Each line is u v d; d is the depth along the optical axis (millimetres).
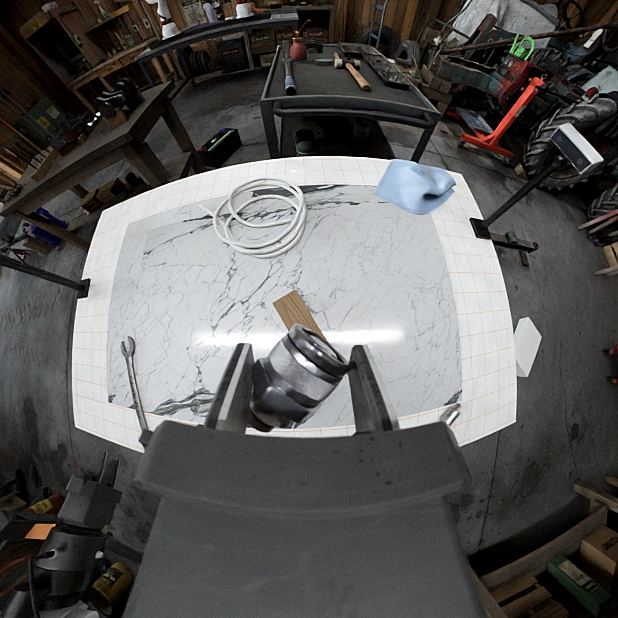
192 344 379
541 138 906
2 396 967
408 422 340
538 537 625
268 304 392
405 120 380
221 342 379
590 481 670
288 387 97
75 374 365
